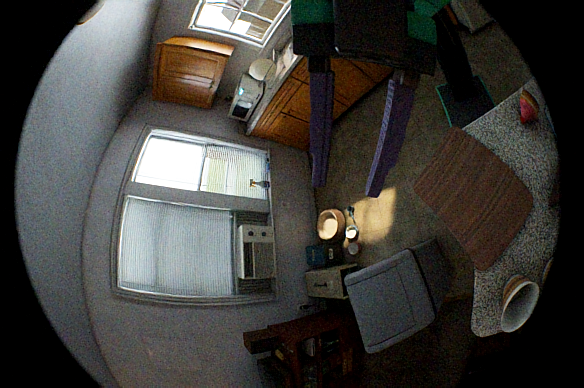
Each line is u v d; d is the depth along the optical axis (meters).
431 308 0.366
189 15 0.765
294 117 1.728
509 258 0.095
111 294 0.629
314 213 1.999
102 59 0.359
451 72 0.413
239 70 1.606
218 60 1.190
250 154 1.888
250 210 1.599
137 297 0.761
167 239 1.128
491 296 0.103
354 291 0.498
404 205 1.120
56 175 0.298
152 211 1.131
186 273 1.107
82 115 0.449
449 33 0.209
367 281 0.505
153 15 0.540
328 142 0.117
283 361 0.849
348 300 1.373
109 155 0.976
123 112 1.094
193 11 0.736
